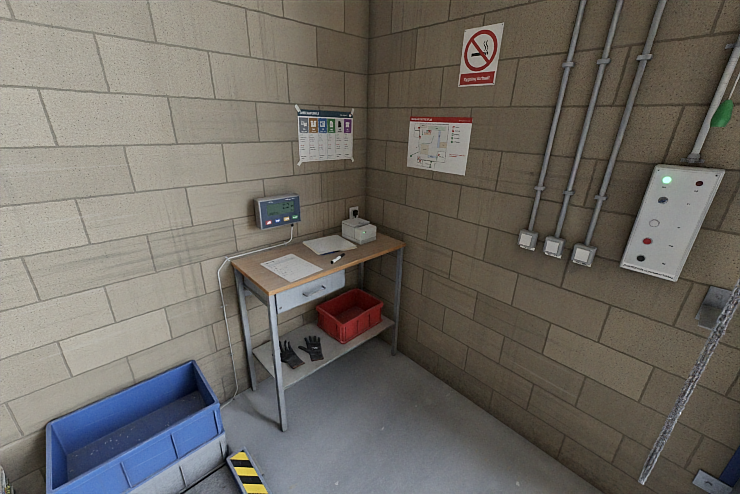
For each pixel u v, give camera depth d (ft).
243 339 6.646
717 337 2.954
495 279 5.808
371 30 6.528
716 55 3.367
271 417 6.443
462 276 6.320
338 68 6.355
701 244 3.770
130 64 4.244
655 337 4.298
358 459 5.700
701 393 4.099
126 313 5.041
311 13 5.680
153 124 4.587
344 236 7.176
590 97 4.191
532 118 4.742
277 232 6.467
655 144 3.850
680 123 3.662
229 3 4.803
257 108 5.505
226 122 5.232
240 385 6.931
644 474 3.664
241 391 6.996
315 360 6.497
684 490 4.490
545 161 4.681
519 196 5.145
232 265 5.935
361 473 5.481
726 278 3.692
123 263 4.821
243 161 5.598
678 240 3.710
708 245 3.731
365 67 6.788
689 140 3.642
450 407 6.769
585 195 4.485
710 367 3.976
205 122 5.026
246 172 5.689
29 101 3.750
